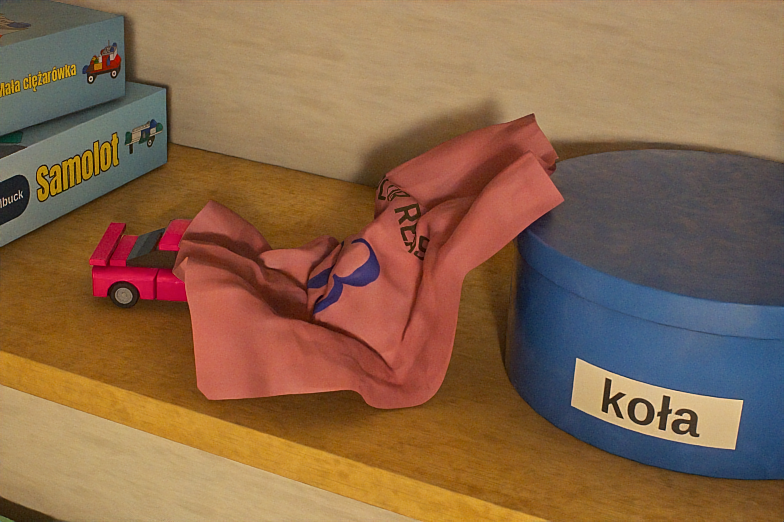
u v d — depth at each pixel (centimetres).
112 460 102.5
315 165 85.6
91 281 69.1
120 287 65.9
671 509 52.5
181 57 87.4
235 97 86.6
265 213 78.9
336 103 83.4
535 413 58.9
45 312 65.6
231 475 97.6
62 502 106.6
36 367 61.0
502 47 77.3
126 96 81.4
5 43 72.0
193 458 98.7
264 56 84.6
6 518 104.0
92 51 77.4
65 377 60.3
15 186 72.0
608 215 59.2
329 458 55.1
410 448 55.8
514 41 76.9
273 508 96.8
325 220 78.3
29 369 61.2
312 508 95.2
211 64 86.6
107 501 104.3
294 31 83.1
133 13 88.0
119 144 80.0
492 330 66.2
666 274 53.6
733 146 73.2
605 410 55.4
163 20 87.1
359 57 81.6
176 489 100.5
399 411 58.5
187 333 64.3
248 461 57.1
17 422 105.9
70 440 103.9
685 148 74.5
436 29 78.8
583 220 58.5
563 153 77.8
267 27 83.8
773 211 60.7
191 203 79.7
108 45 78.4
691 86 73.2
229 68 86.1
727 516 52.2
